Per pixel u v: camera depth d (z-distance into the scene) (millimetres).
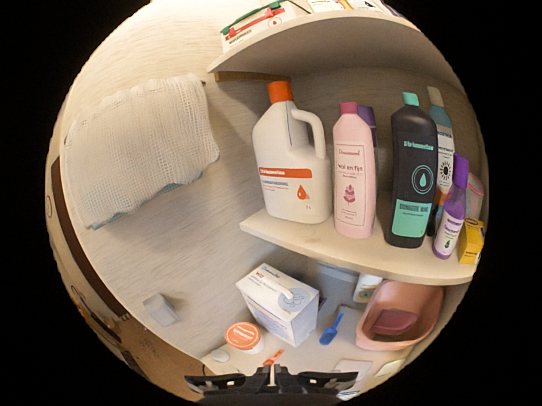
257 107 458
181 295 352
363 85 357
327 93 444
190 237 369
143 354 576
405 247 225
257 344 375
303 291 378
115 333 604
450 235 134
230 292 470
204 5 214
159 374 356
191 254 373
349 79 376
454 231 125
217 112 375
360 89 370
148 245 294
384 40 127
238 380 66
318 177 336
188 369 647
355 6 88
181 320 345
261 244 541
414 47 83
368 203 263
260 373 80
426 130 145
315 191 346
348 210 288
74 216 143
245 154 454
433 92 160
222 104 380
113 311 918
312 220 372
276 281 426
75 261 609
